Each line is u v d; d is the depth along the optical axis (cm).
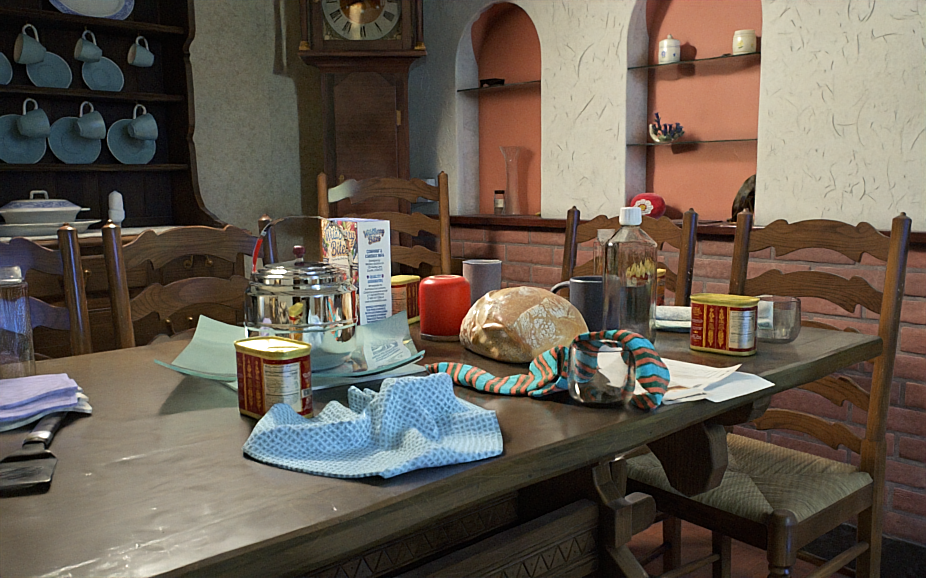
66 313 156.3
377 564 135.4
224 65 294.6
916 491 207.1
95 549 62.0
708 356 125.9
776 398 230.6
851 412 216.5
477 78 318.6
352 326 117.0
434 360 125.3
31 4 247.4
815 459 171.5
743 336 125.0
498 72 310.9
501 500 154.0
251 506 69.9
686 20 252.9
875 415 163.4
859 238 169.5
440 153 321.6
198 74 288.3
